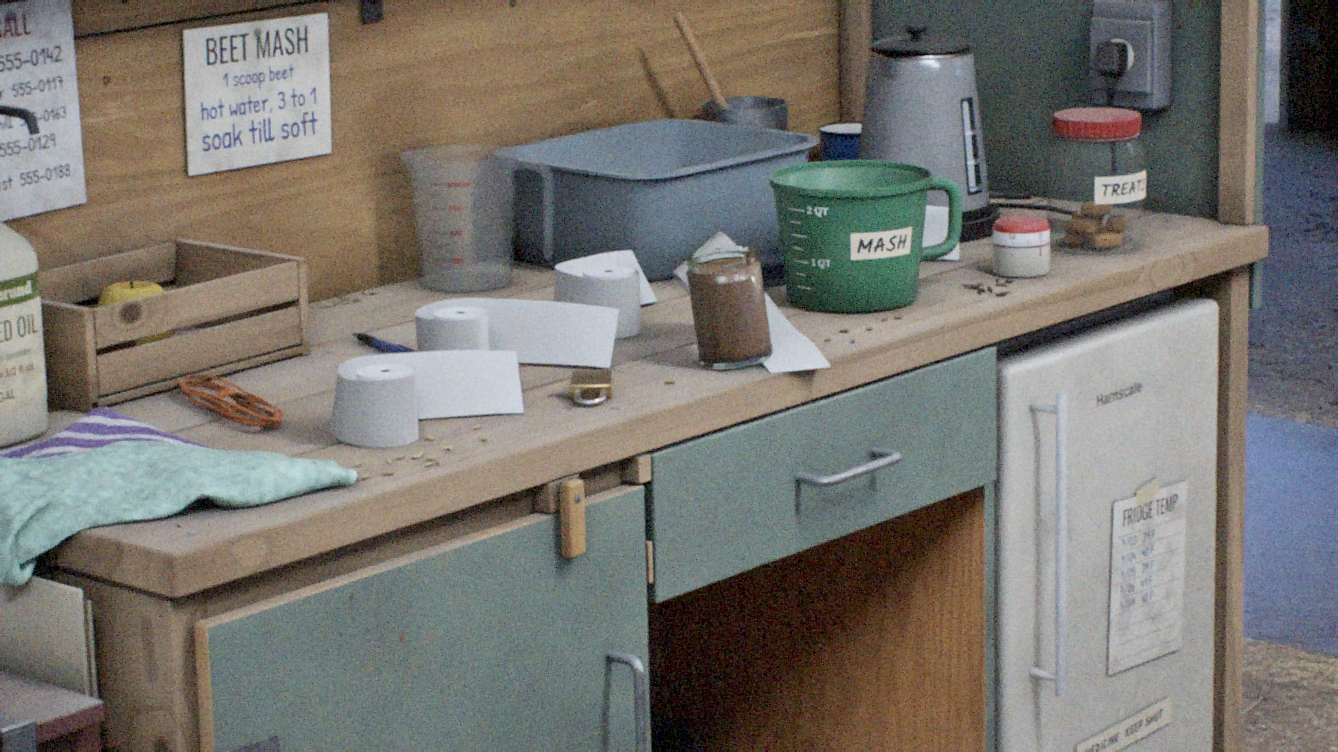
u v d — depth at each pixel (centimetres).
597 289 347.5
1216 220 402.6
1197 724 404.5
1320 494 617.2
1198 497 397.7
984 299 363.9
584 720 319.3
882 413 347.4
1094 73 405.3
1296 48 984.8
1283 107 986.1
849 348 343.4
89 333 323.1
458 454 306.9
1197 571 399.7
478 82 385.8
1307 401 684.0
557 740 316.8
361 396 308.6
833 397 341.3
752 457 332.6
